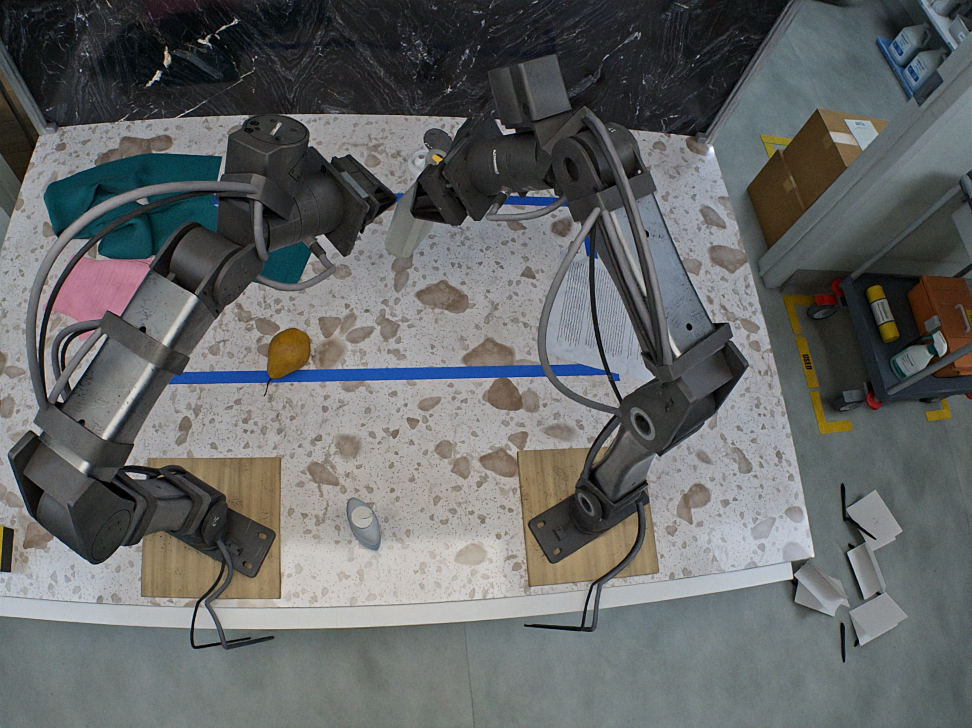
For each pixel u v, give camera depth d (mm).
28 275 956
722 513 993
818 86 2848
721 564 959
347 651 1582
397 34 1014
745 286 1177
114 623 785
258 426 931
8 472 830
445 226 1118
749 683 1697
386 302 1043
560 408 1019
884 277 2070
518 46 1061
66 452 431
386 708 1540
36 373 398
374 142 1169
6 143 2003
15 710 1341
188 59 997
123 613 794
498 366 1030
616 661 1676
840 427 2084
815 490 1975
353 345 1005
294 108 1153
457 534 918
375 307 1037
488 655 1635
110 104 1058
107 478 463
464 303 1065
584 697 1625
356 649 1588
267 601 837
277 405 948
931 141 1467
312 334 1001
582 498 842
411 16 980
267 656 1541
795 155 2129
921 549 1952
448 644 1631
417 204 723
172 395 926
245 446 916
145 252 992
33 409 875
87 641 1459
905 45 3018
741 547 975
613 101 1206
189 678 1480
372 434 955
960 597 1902
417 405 984
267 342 984
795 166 2138
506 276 1098
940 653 1808
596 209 513
